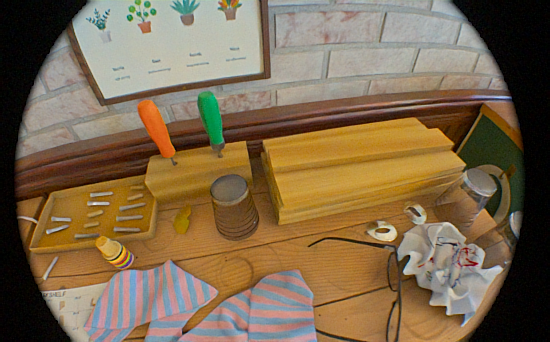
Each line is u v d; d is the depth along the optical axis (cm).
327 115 48.1
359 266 33.4
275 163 38.2
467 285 27.3
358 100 48.3
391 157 40.4
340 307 29.6
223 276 33.3
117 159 46.1
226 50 36.5
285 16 34.8
